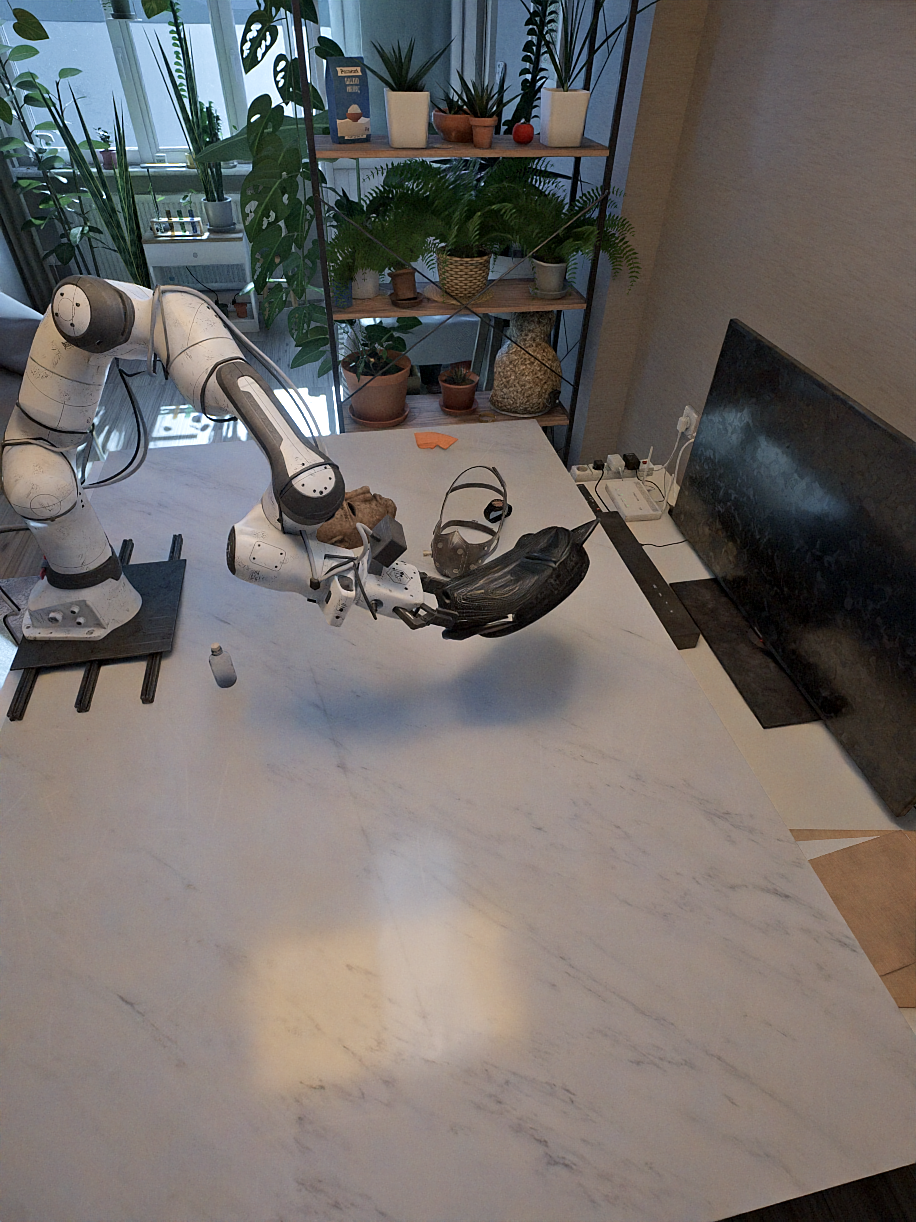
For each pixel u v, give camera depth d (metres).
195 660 1.296
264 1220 0.701
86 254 4.458
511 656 1.322
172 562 1.480
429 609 1.020
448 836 1.031
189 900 0.949
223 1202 0.710
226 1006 0.849
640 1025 0.843
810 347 1.628
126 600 1.328
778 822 1.061
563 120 1.902
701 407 2.140
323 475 0.888
